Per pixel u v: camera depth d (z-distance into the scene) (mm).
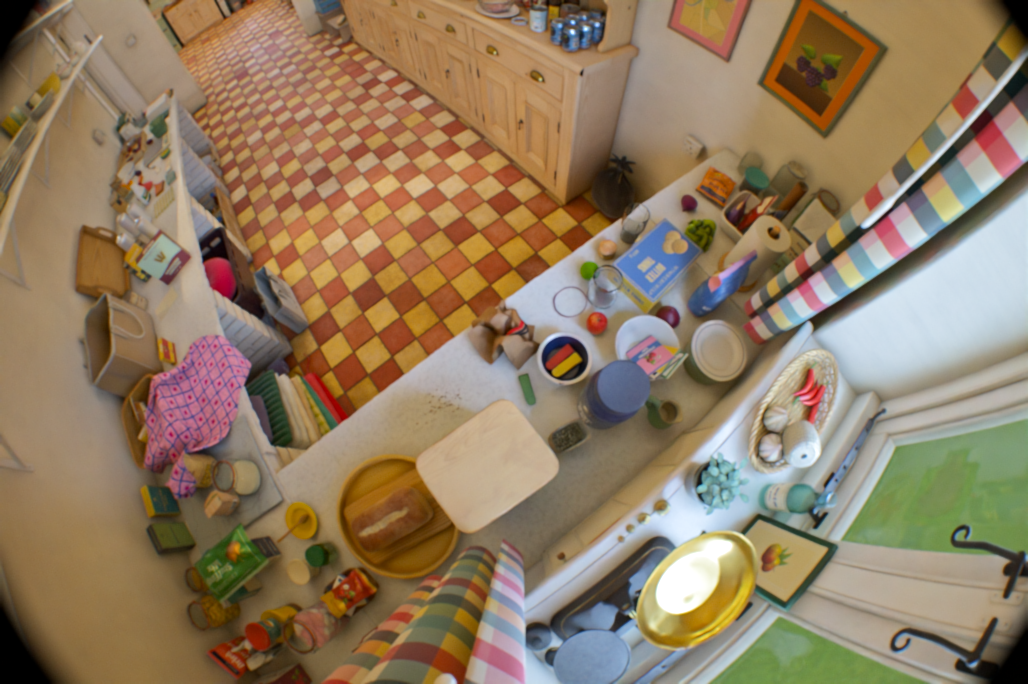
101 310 925
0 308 468
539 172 2156
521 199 2196
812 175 1089
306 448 1447
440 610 384
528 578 799
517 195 2207
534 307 1127
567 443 966
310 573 809
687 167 1627
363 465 939
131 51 1774
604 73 1403
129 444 836
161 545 727
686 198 1191
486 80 1866
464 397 1044
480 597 482
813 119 936
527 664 488
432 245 2105
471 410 1032
